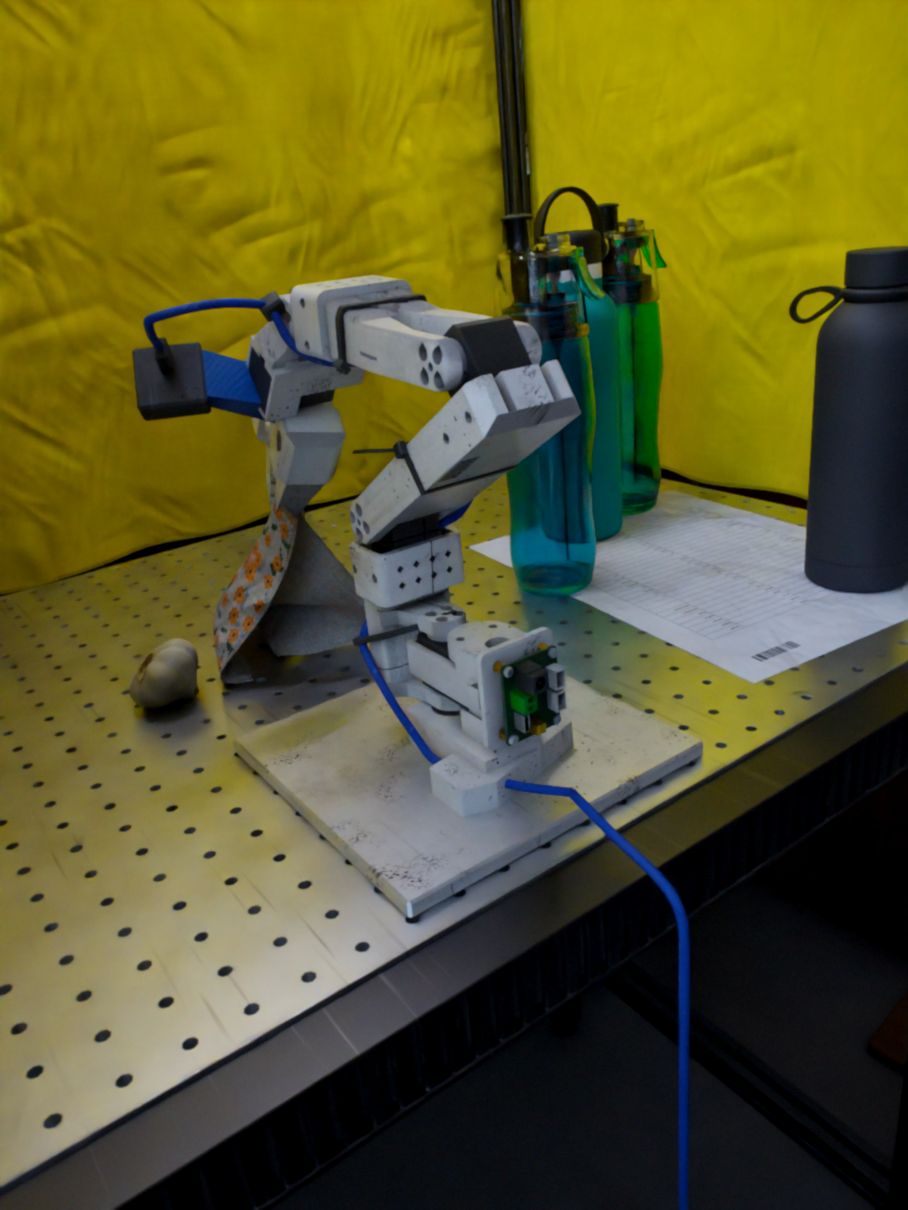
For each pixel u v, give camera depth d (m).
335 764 0.505
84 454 0.851
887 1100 1.290
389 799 0.470
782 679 0.567
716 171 0.836
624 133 0.911
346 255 0.957
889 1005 1.435
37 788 0.528
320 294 0.445
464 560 0.807
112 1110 0.328
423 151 0.968
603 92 0.910
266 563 0.609
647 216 0.928
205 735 0.567
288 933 0.402
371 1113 0.358
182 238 0.851
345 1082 0.344
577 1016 1.432
